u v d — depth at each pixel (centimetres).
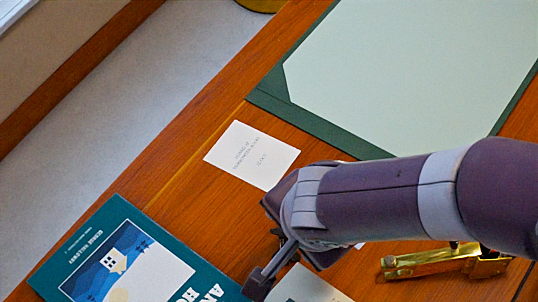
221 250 101.7
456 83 112.7
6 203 198.5
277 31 121.2
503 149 52.6
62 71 209.8
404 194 58.3
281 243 101.6
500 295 95.0
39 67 202.5
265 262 100.3
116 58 222.0
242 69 117.6
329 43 118.6
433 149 106.9
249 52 119.3
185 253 99.2
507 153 52.2
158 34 225.6
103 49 219.7
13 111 202.0
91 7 208.0
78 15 205.3
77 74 215.6
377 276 97.9
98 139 207.1
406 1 122.1
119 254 99.8
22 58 195.5
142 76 217.5
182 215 105.0
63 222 194.1
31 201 198.2
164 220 104.8
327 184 66.6
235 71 117.5
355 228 64.2
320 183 67.5
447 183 54.5
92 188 198.9
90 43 213.8
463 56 115.3
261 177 107.1
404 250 99.6
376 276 98.0
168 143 111.4
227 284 96.5
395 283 97.2
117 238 101.0
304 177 69.6
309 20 121.9
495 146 53.2
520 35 116.8
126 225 102.0
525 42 115.9
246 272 99.7
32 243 191.5
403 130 109.0
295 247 77.5
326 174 67.7
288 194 74.1
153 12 230.2
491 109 109.7
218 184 107.1
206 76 215.5
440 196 54.9
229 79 116.8
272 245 101.5
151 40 224.6
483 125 108.4
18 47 192.4
